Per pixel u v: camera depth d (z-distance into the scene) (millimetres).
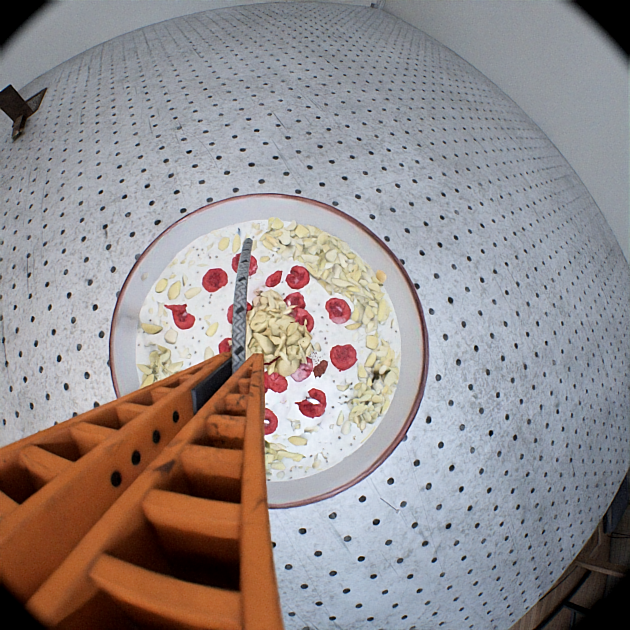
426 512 190
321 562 169
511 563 177
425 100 349
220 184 247
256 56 332
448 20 423
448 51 480
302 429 169
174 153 253
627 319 308
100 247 214
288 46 355
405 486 196
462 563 177
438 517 190
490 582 169
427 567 174
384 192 271
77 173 232
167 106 275
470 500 197
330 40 384
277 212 203
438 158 304
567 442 224
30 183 221
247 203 193
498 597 162
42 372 175
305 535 176
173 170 246
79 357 186
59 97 273
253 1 437
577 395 243
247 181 252
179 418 58
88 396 179
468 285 255
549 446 220
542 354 248
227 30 366
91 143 247
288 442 165
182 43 338
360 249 205
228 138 266
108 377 187
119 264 213
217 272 188
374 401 176
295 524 177
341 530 180
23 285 190
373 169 278
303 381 177
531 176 342
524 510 197
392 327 195
